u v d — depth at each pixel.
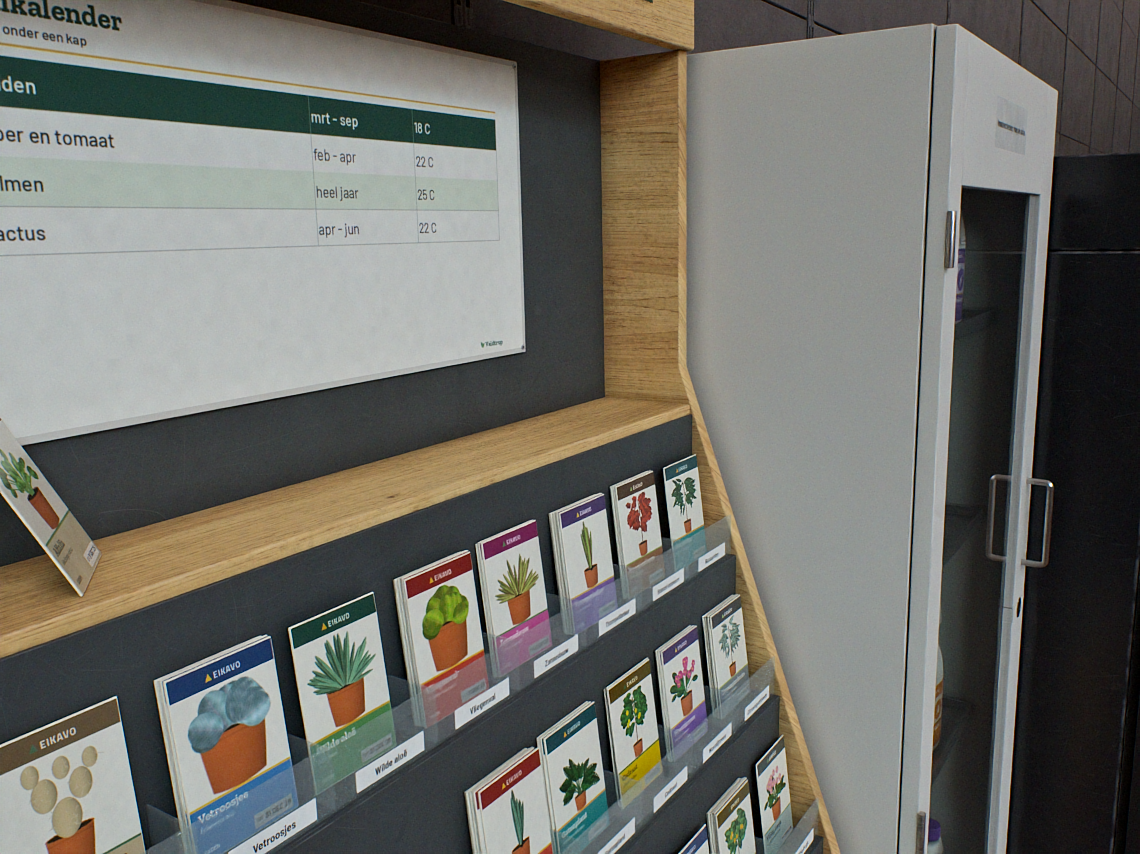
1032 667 1.725
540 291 1.132
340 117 0.855
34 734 0.549
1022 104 1.311
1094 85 5.016
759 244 1.156
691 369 1.233
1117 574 1.625
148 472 0.737
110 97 0.682
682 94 1.149
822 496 1.165
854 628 1.170
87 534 0.663
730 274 1.182
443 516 0.831
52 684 0.560
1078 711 1.695
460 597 0.832
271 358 0.816
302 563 0.706
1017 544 1.595
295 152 0.818
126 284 0.704
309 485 0.847
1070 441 1.631
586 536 0.991
